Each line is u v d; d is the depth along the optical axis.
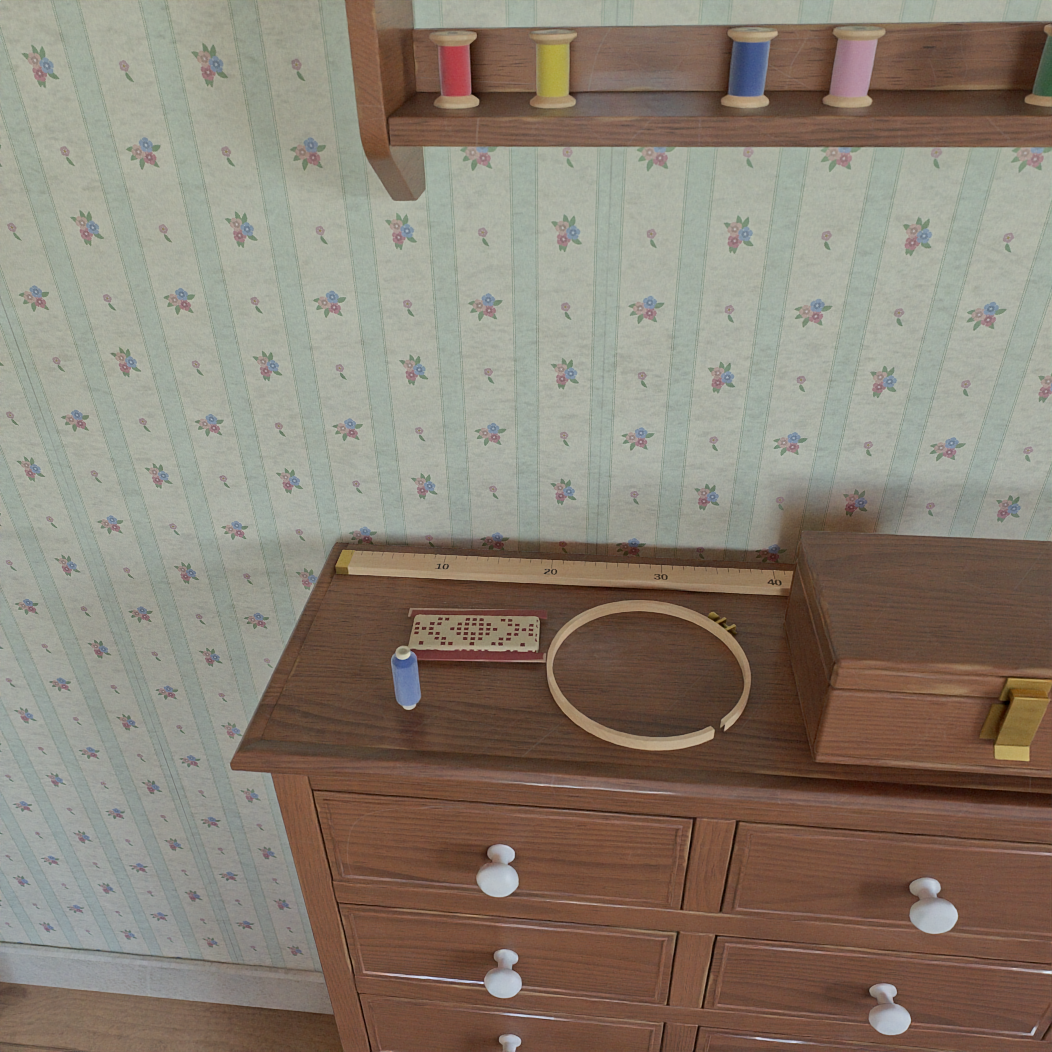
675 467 0.797
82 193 0.712
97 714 1.071
